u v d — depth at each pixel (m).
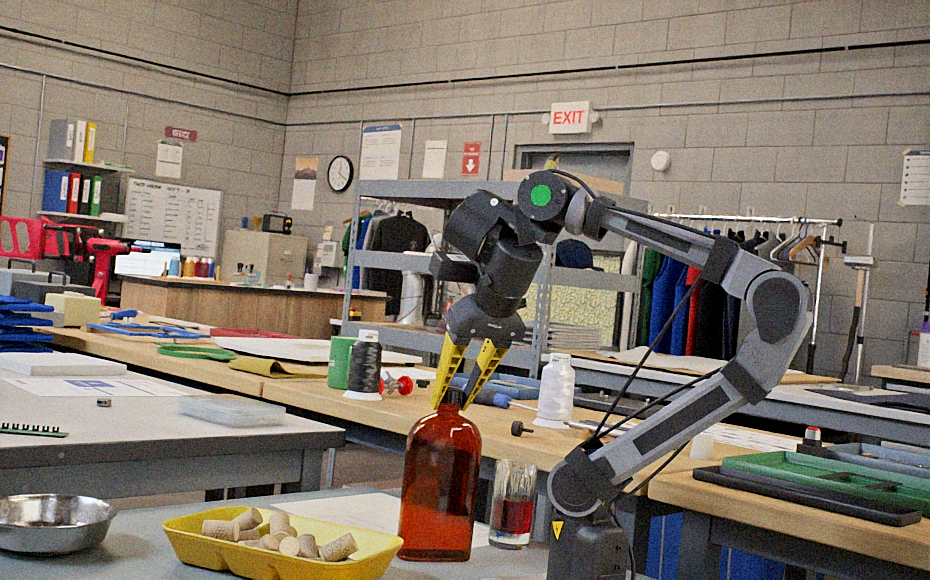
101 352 2.365
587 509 1.096
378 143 8.253
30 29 7.490
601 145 6.774
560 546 1.116
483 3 7.556
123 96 8.031
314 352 2.389
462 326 1.189
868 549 1.142
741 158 6.035
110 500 4.559
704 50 6.253
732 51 6.121
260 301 6.028
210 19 8.520
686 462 1.477
